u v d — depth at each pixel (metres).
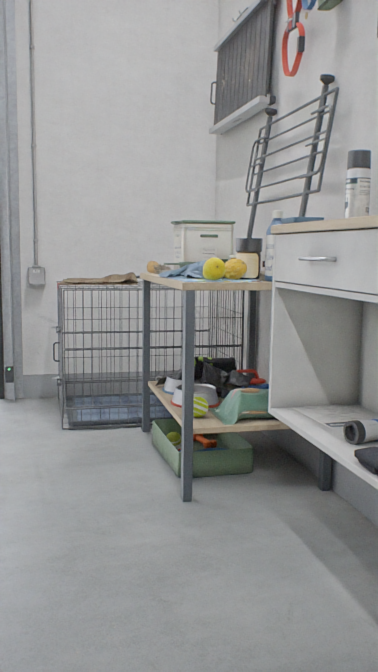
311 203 2.120
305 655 1.182
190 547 1.606
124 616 1.300
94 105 3.069
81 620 1.285
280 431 2.431
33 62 2.966
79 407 2.608
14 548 1.590
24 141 3.022
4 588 1.402
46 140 3.043
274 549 1.600
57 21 2.981
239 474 2.135
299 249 1.544
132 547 1.602
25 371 3.171
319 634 1.247
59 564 1.512
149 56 3.093
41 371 3.188
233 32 2.733
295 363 1.760
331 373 1.788
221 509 1.844
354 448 1.408
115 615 1.304
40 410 2.949
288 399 1.770
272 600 1.366
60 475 2.106
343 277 1.324
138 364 3.291
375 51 1.705
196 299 3.192
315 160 1.958
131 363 3.283
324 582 1.443
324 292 1.420
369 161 1.666
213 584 1.429
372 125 1.727
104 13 3.021
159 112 3.140
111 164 3.124
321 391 1.789
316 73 2.064
